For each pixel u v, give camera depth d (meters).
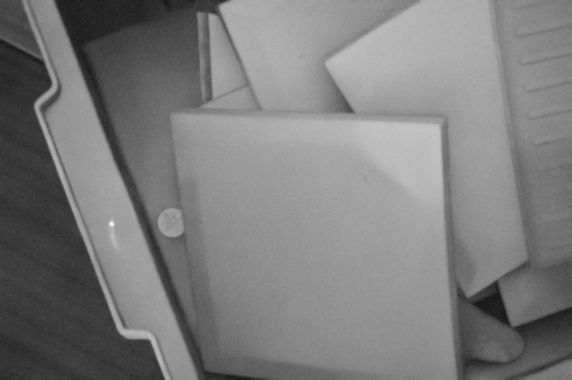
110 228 0.692
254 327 0.809
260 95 0.774
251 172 0.775
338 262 0.771
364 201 0.752
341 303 0.779
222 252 0.800
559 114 0.751
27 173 0.873
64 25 0.718
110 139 0.766
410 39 0.746
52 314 0.856
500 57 0.741
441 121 0.725
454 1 0.743
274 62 0.771
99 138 0.701
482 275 0.789
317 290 0.783
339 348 0.790
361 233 0.759
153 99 0.880
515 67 0.742
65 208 0.869
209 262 0.806
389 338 0.774
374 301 0.770
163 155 0.873
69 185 0.689
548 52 0.742
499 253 0.785
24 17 0.892
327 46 0.776
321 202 0.763
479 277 0.789
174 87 0.882
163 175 0.871
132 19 0.878
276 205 0.775
